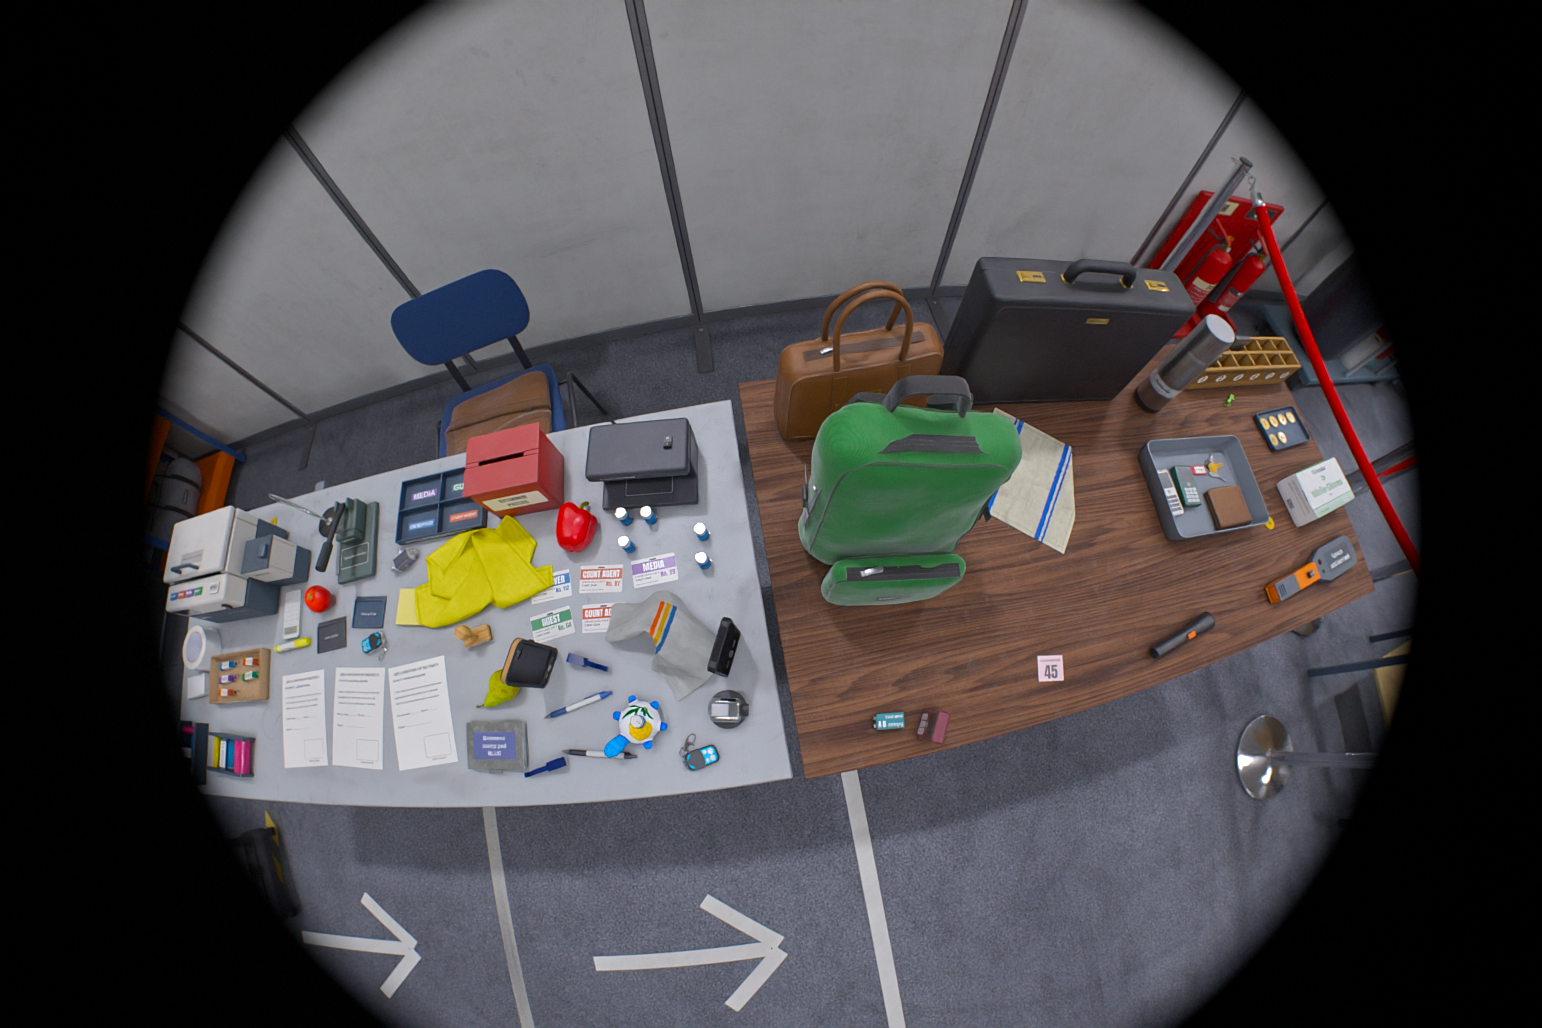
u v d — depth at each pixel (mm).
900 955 1240
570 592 907
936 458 530
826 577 745
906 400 885
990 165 1424
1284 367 947
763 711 835
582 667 861
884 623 844
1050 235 1745
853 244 1727
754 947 1257
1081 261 671
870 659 824
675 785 793
